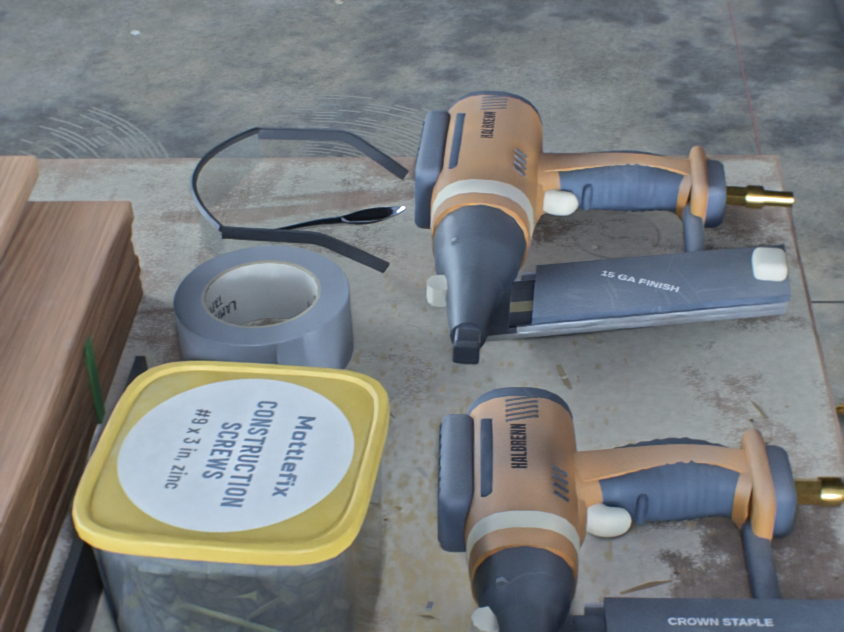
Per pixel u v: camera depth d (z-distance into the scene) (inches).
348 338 43.41
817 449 40.11
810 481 37.21
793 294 45.48
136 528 31.78
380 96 119.82
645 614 34.05
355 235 48.91
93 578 36.40
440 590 36.73
